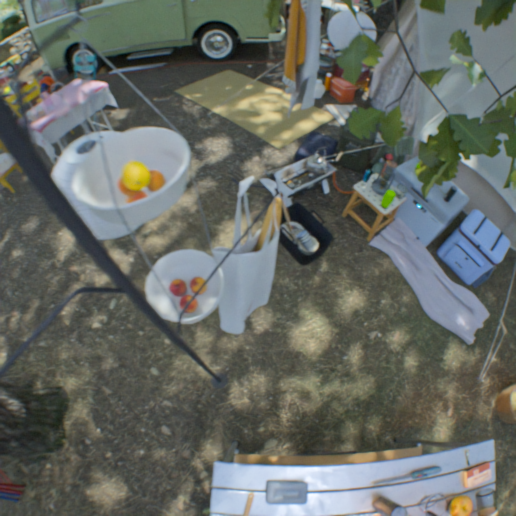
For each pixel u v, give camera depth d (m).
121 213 0.462
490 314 1.671
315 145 2.313
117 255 2.008
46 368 1.552
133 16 3.049
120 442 1.342
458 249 1.697
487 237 1.530
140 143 0.584
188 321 0.931
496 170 1.636
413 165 1.874
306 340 1.662
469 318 1.639
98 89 2.134
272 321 1.731
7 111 0.145
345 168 2.460
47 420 1.238
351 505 0.612
